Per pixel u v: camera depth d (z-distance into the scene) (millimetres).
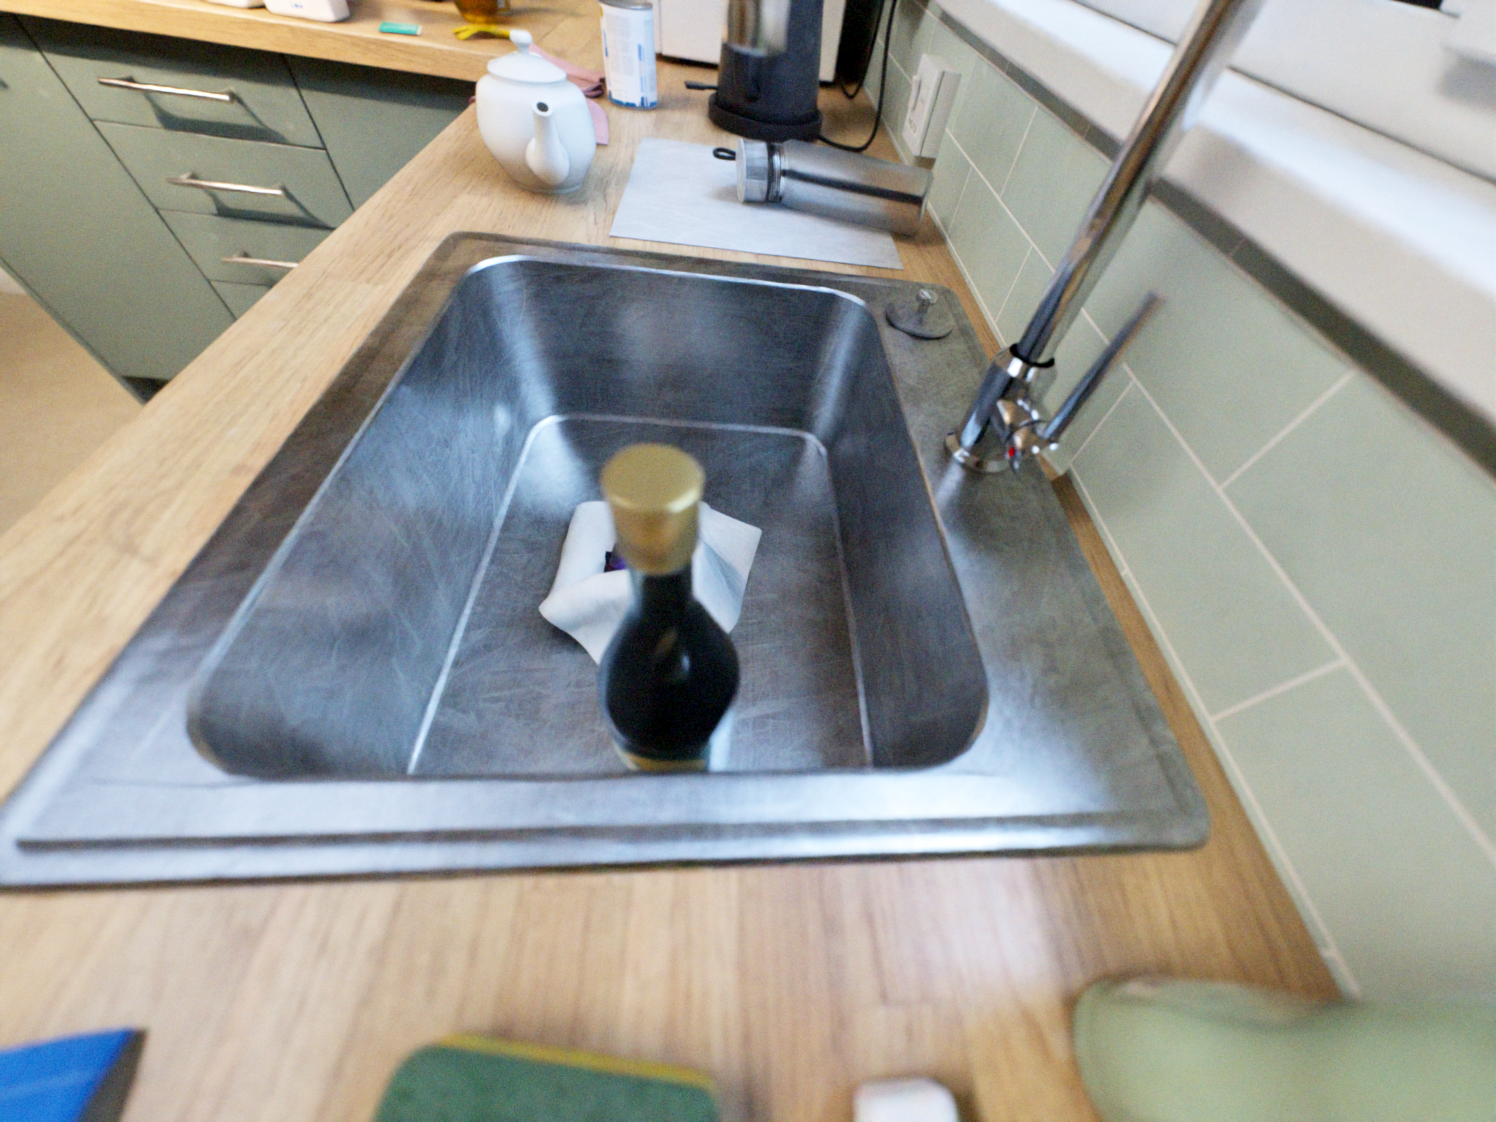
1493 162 272
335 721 309
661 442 609
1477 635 185
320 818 206
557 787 224
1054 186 434
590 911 202
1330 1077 117
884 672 414
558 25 1054
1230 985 168
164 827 198
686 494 166
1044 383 329
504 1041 172
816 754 417
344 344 383
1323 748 229
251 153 995
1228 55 215
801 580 517
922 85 657
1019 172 487
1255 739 258
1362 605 218
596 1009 185
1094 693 286
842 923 210
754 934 204
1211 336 289
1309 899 232
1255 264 267
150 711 221
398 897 197
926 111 643
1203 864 242
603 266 499
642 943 198
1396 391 209
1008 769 254
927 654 347
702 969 196
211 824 201
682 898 208
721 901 209
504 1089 149
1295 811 239
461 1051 153
